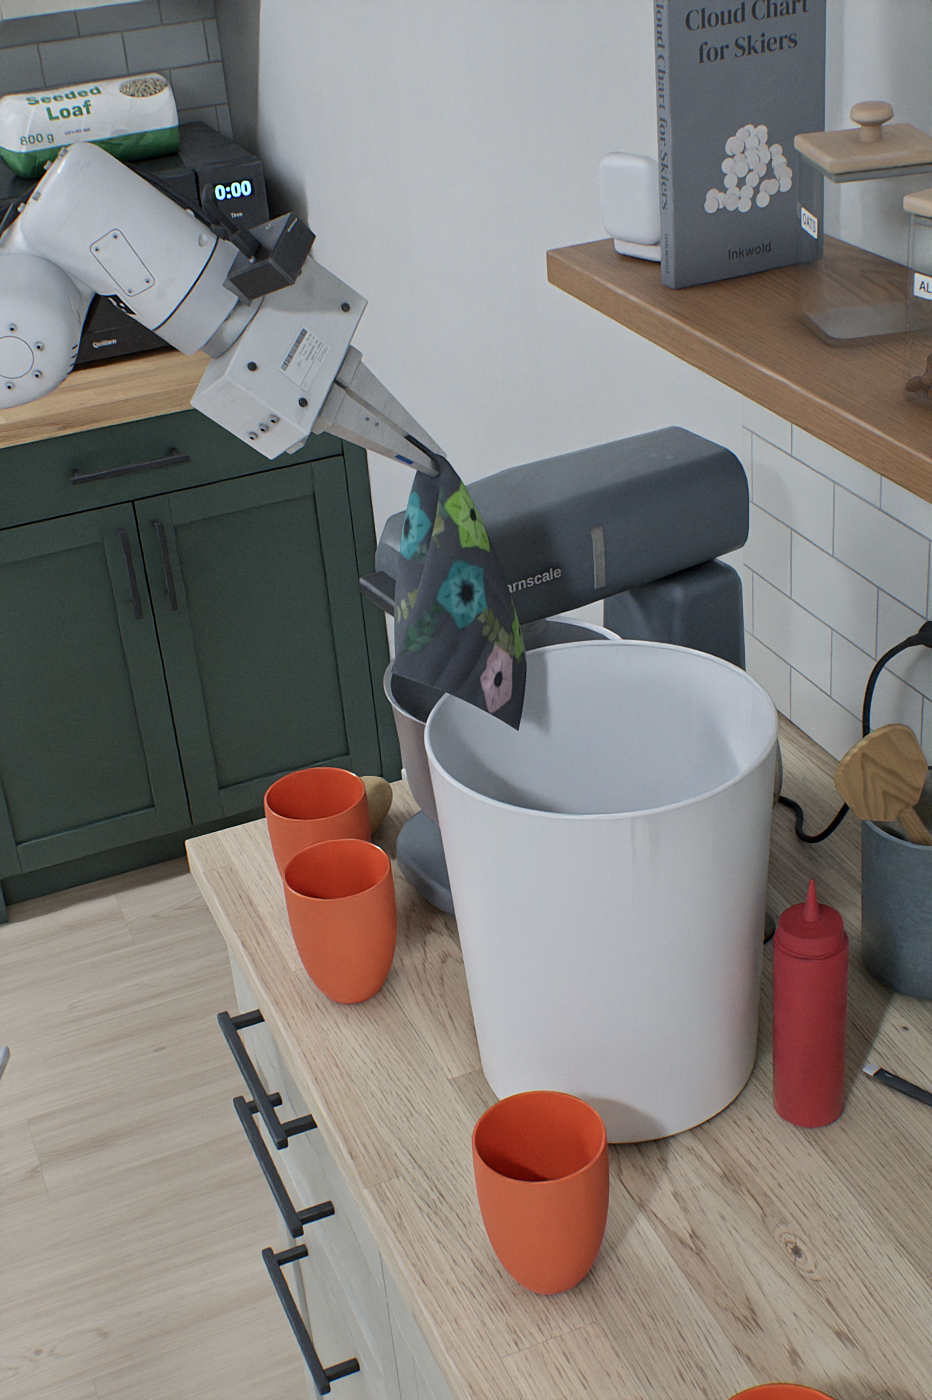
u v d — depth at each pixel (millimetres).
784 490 1761
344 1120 1403
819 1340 1185
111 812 3235
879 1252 1246
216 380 1160
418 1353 1413
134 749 3199
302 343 1190
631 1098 1327
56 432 2873
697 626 1594
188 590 3108
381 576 1507
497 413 2474
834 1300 1213
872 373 1276
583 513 1486
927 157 1265
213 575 3114
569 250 1606
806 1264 1242
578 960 1261
